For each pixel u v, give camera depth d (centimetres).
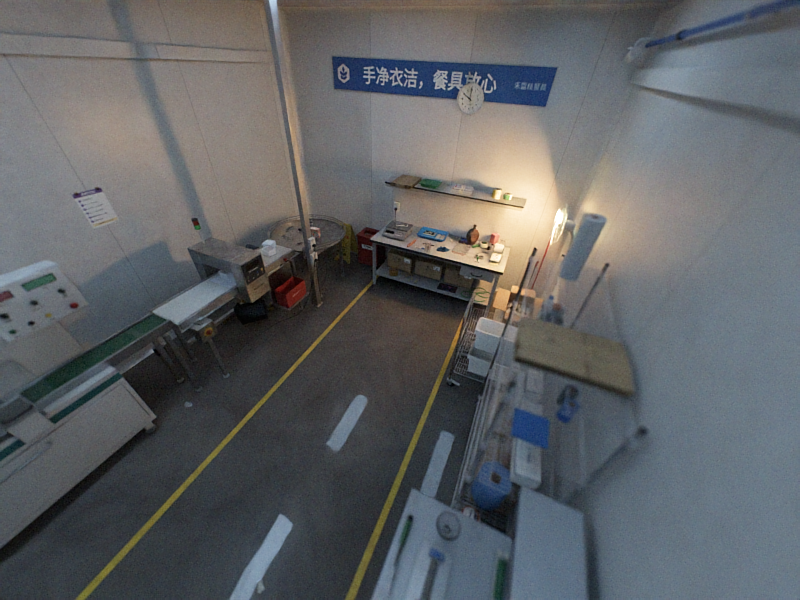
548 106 315.0
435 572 139.6
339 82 385.6
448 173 393.9
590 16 269.1
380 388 312.3
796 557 53.3
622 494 106.6
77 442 213.2
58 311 186.9
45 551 202.5
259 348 348.3
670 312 111.9
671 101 176.6
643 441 104.1
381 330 379.8
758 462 64.4
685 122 149.7
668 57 207.5
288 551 206.8
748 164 96.0
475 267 368.1
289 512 224.4
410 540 153.4
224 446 260.1
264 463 250.5
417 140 386.7
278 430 273.0
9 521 191.8
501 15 291.6
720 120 119.6
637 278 147.5
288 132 281.2
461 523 160.0
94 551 203.3
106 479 237.0
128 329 247.2
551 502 120.3
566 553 107.9
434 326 389.6
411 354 350.5
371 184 448.1
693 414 85.9
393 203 441.2
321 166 465.8
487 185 382.6
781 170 82.5
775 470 60.7
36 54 205.8
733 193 98.5
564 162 336.3
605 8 262.6
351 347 355.2
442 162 389.3
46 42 208.1
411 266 444.6
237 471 244.9
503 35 298.8
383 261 509.6
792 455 58.6
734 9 137.4
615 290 169.9
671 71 177.0
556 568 104.6
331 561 203.6
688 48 176.8
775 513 58.5
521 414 147.1
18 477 189.3
